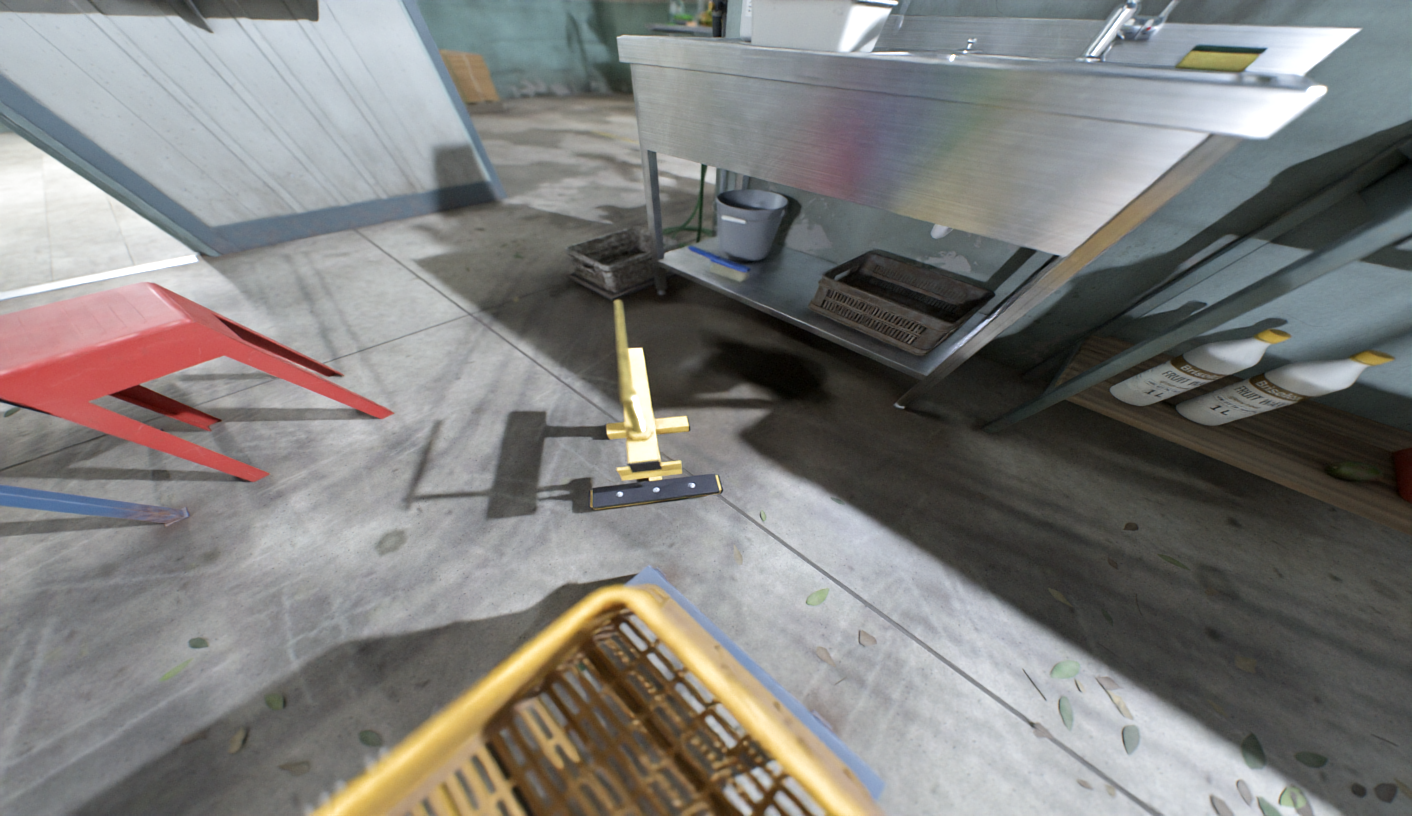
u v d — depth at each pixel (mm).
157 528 777
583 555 768
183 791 521
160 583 705
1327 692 646
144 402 843
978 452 992
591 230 1938
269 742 558
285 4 1290
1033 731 596
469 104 3951
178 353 653
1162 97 420
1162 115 429
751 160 805
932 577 760
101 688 595
